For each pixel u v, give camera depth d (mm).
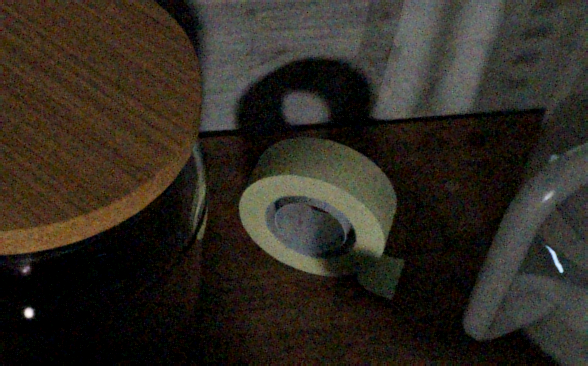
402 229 361
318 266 338
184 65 232
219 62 357
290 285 339
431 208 370
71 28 236
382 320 333
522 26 373
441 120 404
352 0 346
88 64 228
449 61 381
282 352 321
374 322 332
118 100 221
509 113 416
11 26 234
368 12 353
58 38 233
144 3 245
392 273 346
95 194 202
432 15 358
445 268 351
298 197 316
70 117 216
